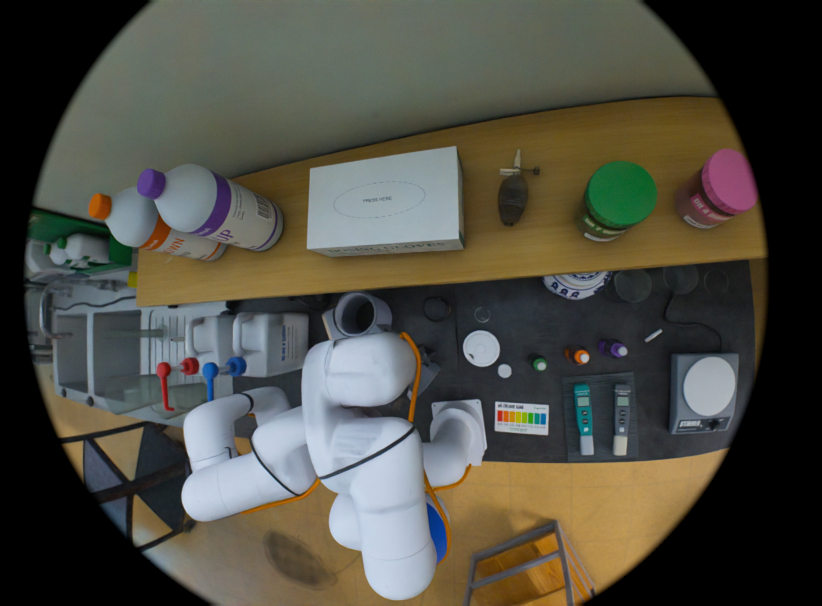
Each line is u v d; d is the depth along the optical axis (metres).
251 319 0.820
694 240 0.360
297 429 0.448
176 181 0.373
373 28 0.300
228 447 0.514
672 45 0.292
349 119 0.452
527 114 0.441
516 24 0.296
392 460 0.313
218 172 0.579
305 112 0.429
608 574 1.348
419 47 0.327
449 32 0.308
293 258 0.533
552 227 0.416
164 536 1.902
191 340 0.823
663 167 0.379
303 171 0.546
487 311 0.842
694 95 0.375
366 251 0.466
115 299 1.328
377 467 0.312
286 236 0.542
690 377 0.638
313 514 1.882
